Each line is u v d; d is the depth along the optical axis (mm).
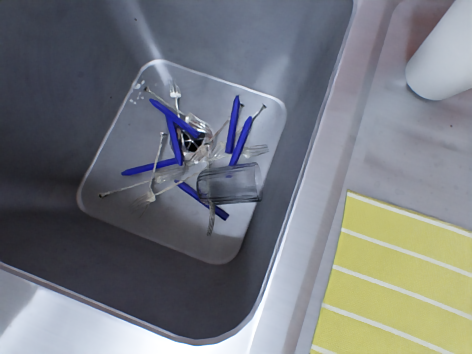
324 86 226
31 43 281
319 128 199
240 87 472
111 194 427
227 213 421
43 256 211
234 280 284
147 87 464
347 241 182
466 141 202
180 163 415
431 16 227
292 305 170
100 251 273
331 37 276
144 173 436
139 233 412
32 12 272
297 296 171
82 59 350
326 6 267
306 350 167
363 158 197
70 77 342
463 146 202
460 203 190
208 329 183
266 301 170
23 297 170
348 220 185
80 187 428
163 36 420
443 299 174
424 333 169
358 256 180
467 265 179
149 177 434
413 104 208
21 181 324
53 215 342
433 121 205
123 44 414
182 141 439
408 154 198
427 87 198
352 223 185
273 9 300
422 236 183
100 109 416
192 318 199
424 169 197
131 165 439
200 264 379
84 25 336
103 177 434
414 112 206
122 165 439
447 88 188
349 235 183
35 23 278
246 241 378
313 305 174
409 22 227
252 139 450
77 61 344
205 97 468
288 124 415
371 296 174
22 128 303
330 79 212
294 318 168
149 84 474
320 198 186
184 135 466
